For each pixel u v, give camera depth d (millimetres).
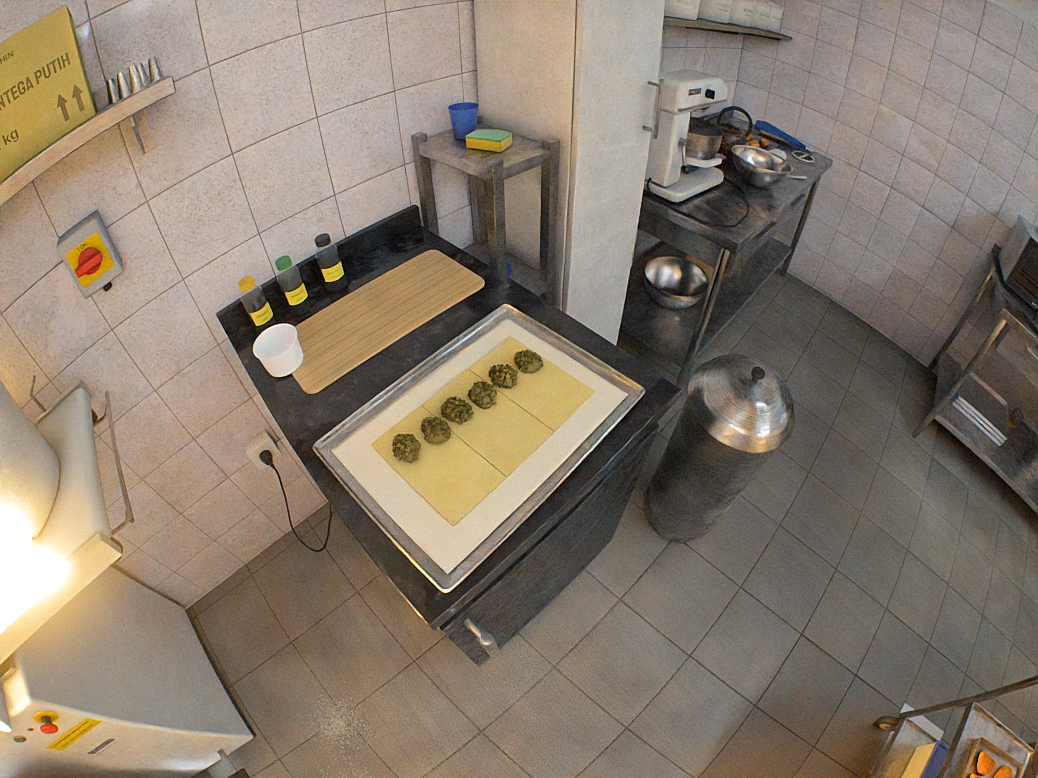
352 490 671
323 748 994
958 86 1061
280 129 767
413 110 969
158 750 603
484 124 1096
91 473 488
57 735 337
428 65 913
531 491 672
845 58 1449
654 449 1705
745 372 1035
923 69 1160
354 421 755
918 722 860
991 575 1149
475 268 1029
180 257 754
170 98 550
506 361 834
